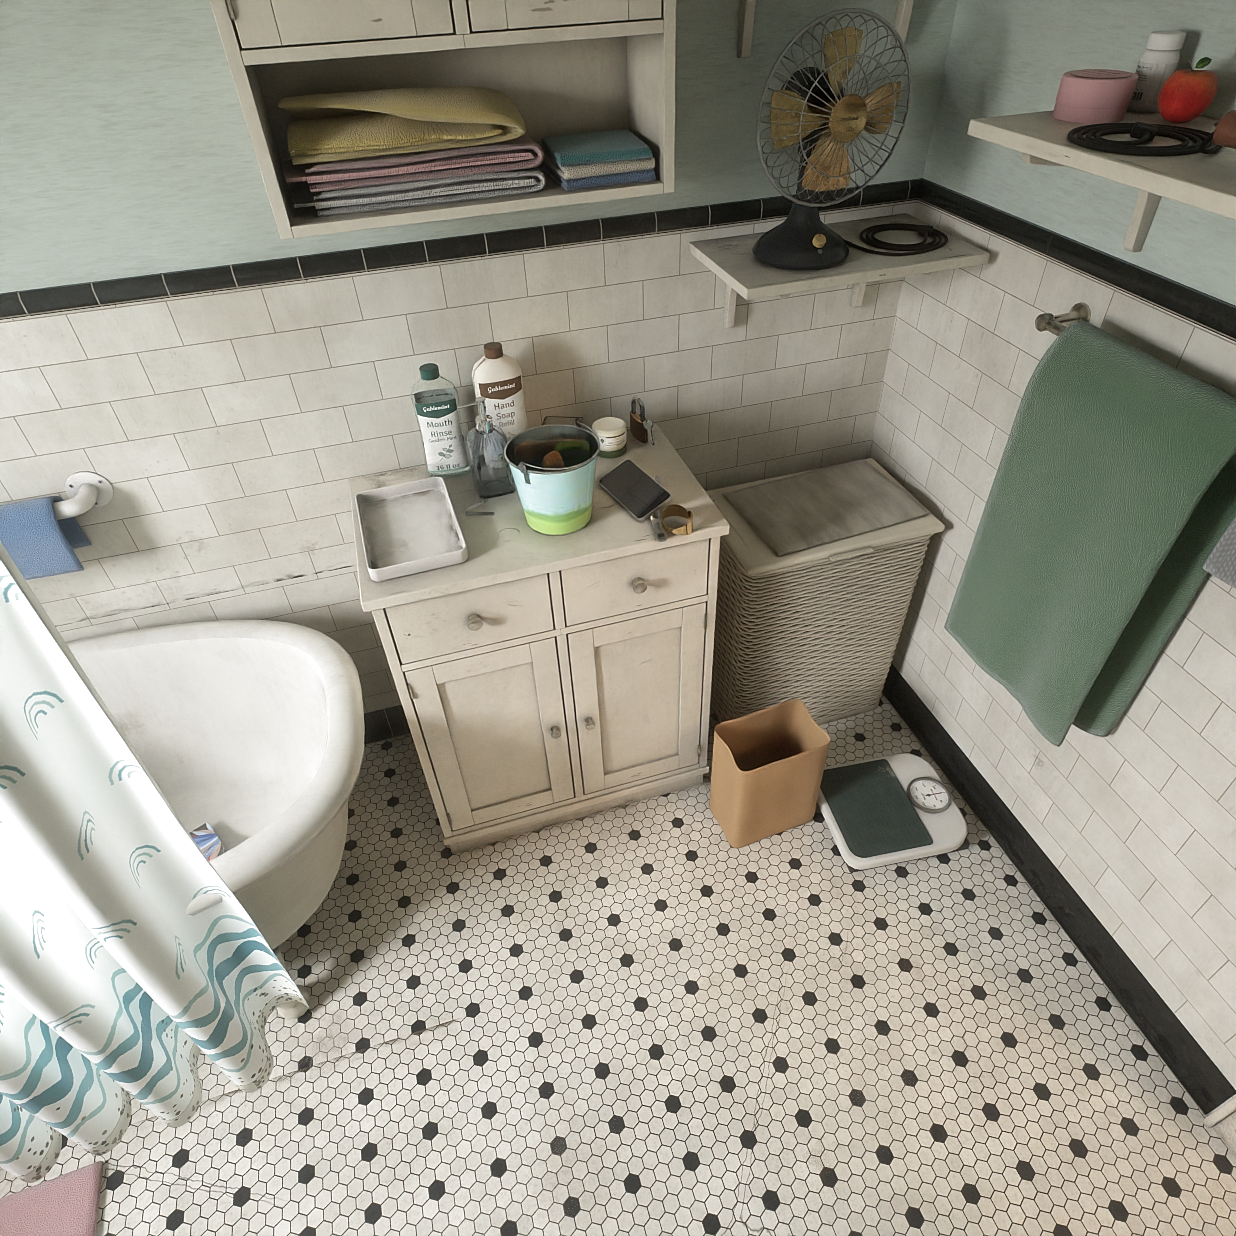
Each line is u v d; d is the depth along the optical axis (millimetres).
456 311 1508
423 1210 1362
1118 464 1170
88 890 969
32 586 1600
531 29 1111
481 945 1709
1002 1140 1411
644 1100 1477
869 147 1545
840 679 2022
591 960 1677
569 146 1279
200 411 1484
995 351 1529
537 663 1556
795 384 1838
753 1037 1553
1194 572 1201
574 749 1755
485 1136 1442
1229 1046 1362
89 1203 1374
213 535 1646
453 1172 1402
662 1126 1445
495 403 1539
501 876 1830
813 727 1769
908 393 1821
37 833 901
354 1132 1453
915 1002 1592
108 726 991
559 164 1246
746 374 1783
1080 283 1310
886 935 1696
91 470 1492
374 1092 1502
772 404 1854
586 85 1333
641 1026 1575
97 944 1154
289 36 1039
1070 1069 1493
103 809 1031
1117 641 1346
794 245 1401
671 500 1527
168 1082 1268
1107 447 1181
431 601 1385
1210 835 1305
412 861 1866
